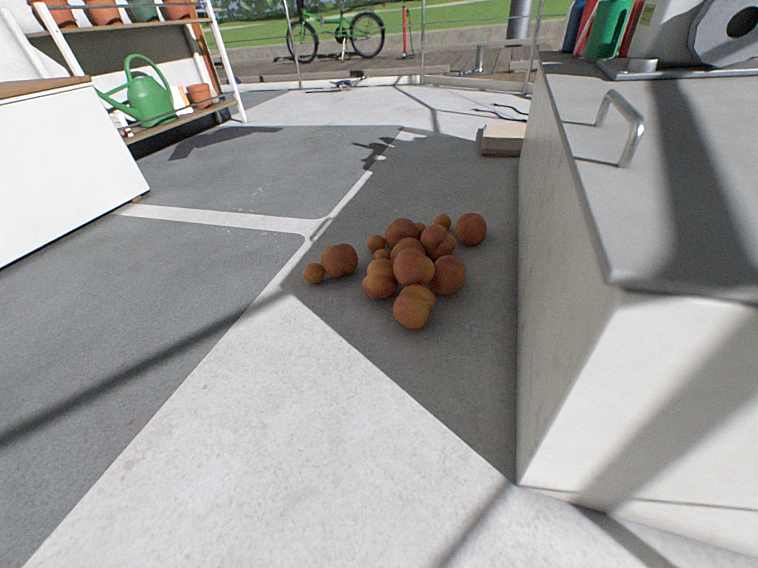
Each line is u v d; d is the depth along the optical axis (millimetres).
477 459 464
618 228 237
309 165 1455
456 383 559
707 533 359
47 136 1009
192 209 1203
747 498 299
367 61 4380
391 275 696
